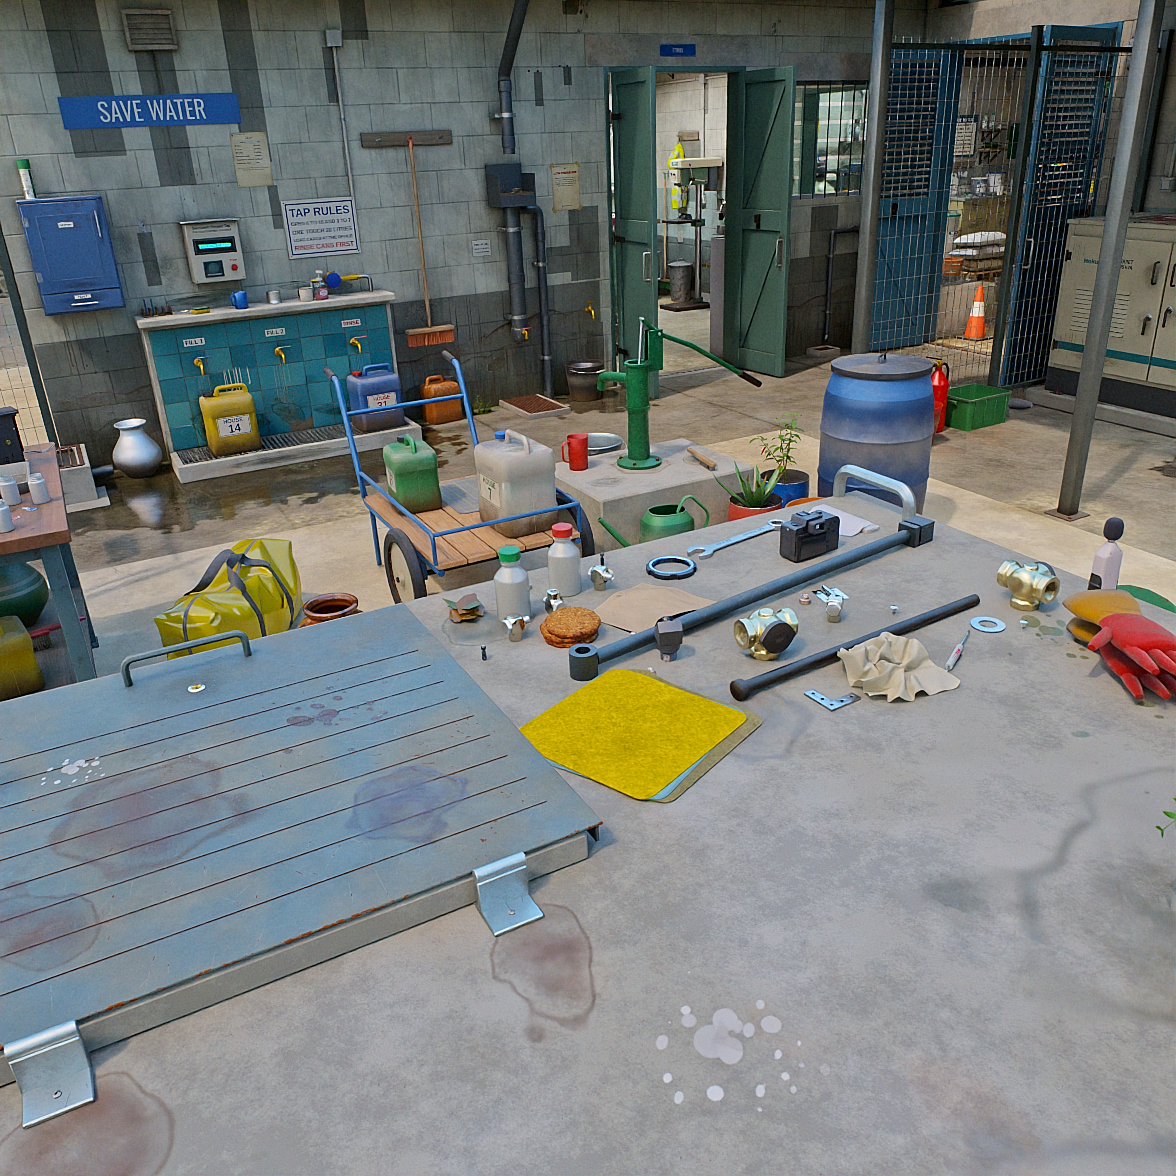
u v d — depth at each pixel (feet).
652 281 22.246
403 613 5.577
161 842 3.791
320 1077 2.982
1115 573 5.623
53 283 17.592
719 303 26.987
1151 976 3.206
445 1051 3.053
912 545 6.563
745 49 23.343
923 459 14.134
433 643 5.227
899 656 5.107
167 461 20.332
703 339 30.168
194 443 19.849
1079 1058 2.936
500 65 20.256
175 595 14.089
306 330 20.130
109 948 3.287
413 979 3.324
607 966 3.345
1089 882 3.618
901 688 4.783
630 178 22.254
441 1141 2.774
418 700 4.695
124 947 3.284
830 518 6.452
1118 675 4.844
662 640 5.185
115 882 3.583
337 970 3.373
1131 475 17.245
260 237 19.709
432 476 13.630
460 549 12.462
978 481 17.251
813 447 19.465
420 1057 3.036
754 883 3.688
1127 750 4.366
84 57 17.274
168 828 3.869
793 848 3.860
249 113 18.835
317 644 5.268
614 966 3.344
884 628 5.371
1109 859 3.726
